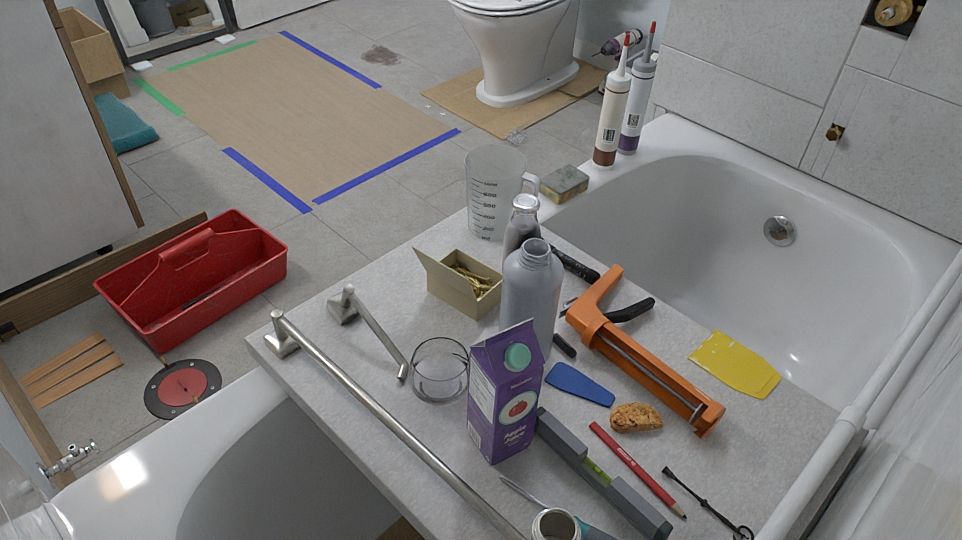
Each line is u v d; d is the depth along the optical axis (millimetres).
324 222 2059
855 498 657
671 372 960
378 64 2817
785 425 966
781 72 1428
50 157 1565
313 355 944
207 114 2483
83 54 2353
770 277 1564
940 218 1339
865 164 1394
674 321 1106
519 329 782
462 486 803
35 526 711
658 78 1652
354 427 939
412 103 2594
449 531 835
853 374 1310
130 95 2559
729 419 970
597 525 847
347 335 1060
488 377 789
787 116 1464
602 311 1117
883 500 477
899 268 1312
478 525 842
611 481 853
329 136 2405
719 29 1479
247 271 1887
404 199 2155
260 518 1066
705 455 926
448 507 858
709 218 1617
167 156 2282
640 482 893
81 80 1529
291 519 1137
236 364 1653
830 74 1359
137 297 1661
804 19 1343
